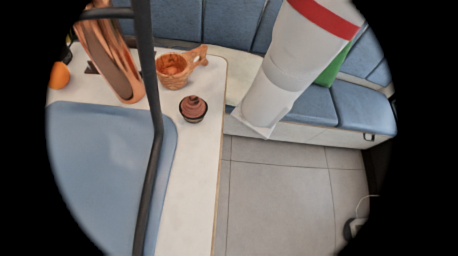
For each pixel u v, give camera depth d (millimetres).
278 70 226
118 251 225
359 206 1051
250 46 883
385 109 923
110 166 288
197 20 765
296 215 981
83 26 178
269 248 873
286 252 869
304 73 208
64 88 359
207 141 353
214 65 461
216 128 370
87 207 247
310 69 196
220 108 397
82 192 257
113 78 281
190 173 317
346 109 847
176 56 387
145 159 305
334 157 1217
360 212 1028
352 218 982
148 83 198
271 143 1195
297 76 216
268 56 237
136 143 316
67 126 306
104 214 249
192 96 332
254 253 852
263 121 345
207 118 379
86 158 286
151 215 263
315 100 837
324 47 163
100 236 230
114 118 333
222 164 1072
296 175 1107
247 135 1074
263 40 838
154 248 241
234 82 678
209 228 277
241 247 860
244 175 1059
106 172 282
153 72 188
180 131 354
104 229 237
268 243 886
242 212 952
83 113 326
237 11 717
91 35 196
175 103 385
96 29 193
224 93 421
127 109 347
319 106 821
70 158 279
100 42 212
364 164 1221
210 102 401
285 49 198
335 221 985
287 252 870
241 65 722
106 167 286
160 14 740
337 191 1089
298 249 883
